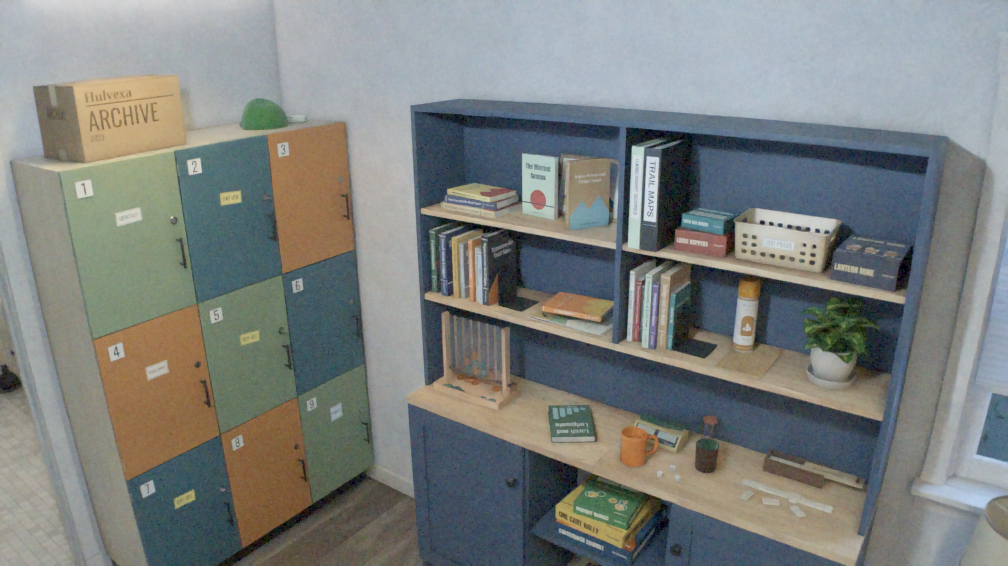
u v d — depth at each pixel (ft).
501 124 8.354
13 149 7.763
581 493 8.111
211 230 8.526
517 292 8.678
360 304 10.917
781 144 6.538
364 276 10.679
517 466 8.068
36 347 8.346
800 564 6.278
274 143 9.029
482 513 8.696
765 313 7.091
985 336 6.119
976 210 5.767
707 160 7.010
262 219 9.105
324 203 9.897
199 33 9.390
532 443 7.821
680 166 6.817
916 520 6.781
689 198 7.236
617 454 7.583
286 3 10.066
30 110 7.832
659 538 8.176
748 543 6.547
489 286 8.198
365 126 9.795
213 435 9.080
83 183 7.147
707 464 7.171
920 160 5.864
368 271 10.593
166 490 8.632
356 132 9.933
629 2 7.092
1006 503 5.833
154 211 7.874
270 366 9.651
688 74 6.951
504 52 8.138
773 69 6.457
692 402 7.874
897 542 6.957
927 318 6.245
